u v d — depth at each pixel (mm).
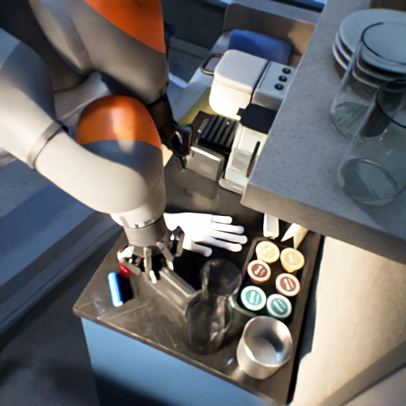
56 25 539
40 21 561
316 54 564
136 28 555
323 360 690
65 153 537
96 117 588
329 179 421
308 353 800
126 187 566
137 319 837
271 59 2162
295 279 902
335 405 559
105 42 552
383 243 399
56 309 1752
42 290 1579
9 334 1674
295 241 978
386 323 498
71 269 1656
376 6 597
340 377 586
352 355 569
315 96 506
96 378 1188
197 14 2837
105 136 574
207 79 2165
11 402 1538
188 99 2037
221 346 825
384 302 525
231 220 1011
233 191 1083
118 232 2020
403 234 388
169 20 2943
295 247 990
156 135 617
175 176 1090
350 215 395
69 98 1182
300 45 2402
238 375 797
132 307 851
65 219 1650
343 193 412
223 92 989
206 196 1060
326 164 435
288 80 984
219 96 1003
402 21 567
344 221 396
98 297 856
